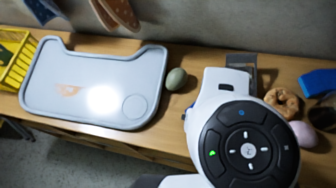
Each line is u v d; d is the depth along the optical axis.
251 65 0.655
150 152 0.937
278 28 0.579
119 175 1.357
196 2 0.568
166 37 0.738
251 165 0.141
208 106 0.172
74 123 0.664
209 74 0.299
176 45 0.731
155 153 0.932
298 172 0.141
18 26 0.925
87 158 1.437
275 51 0.666
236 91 0.287
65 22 0.807
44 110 0.686
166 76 0.685
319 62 0.625
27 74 0.728
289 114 0.547
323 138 0.537
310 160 0.521
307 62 0.631
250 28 0.604
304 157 0.526
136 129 0.625
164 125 0.617
